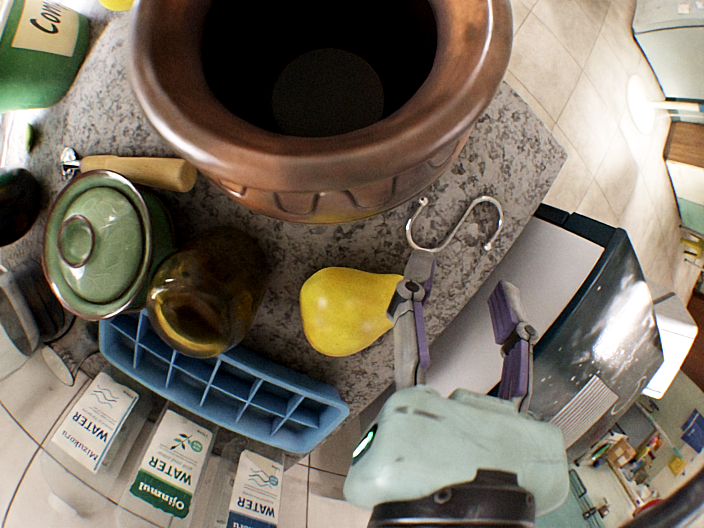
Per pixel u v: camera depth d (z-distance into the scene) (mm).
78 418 161
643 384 248
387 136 58
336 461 441
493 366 214
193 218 211
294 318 245
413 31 133
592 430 261
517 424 52
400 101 172
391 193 106
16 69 67
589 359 190
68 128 168
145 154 189
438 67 67
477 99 54
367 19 141
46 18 68
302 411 272
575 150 1017
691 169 755
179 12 51
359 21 144
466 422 52
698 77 425
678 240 1261
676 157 878
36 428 135
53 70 114
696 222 943
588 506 532
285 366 264
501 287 131
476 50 52
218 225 214
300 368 266
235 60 139
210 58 120
